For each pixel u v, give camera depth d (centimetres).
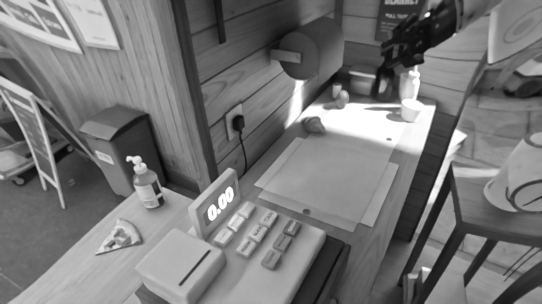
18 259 209.1
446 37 67.5
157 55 168.9
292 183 97.2
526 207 80.8
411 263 160.1
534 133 87.8
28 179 279.2
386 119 121.5
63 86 249.2
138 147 213.1
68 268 79.3
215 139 87.5
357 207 88.1
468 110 321.7
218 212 65.6
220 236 63.9
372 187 93.7
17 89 198.7
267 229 66.3
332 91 136.7
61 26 195.4
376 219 84.9
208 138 84.4
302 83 126.4
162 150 231.6
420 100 133.6
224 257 58.5
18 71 274.4
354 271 73.7
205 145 84.3
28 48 238.3
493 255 187.7
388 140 110.5
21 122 227.9
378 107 129.4
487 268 181.4
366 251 77.6
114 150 197.2
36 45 229.3
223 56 78.0
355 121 121.3
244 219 67.2
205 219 62.1
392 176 96.7
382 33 124.5
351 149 108.1
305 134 117.2
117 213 92.9
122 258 80.7
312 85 136.5
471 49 115.4
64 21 189.6
